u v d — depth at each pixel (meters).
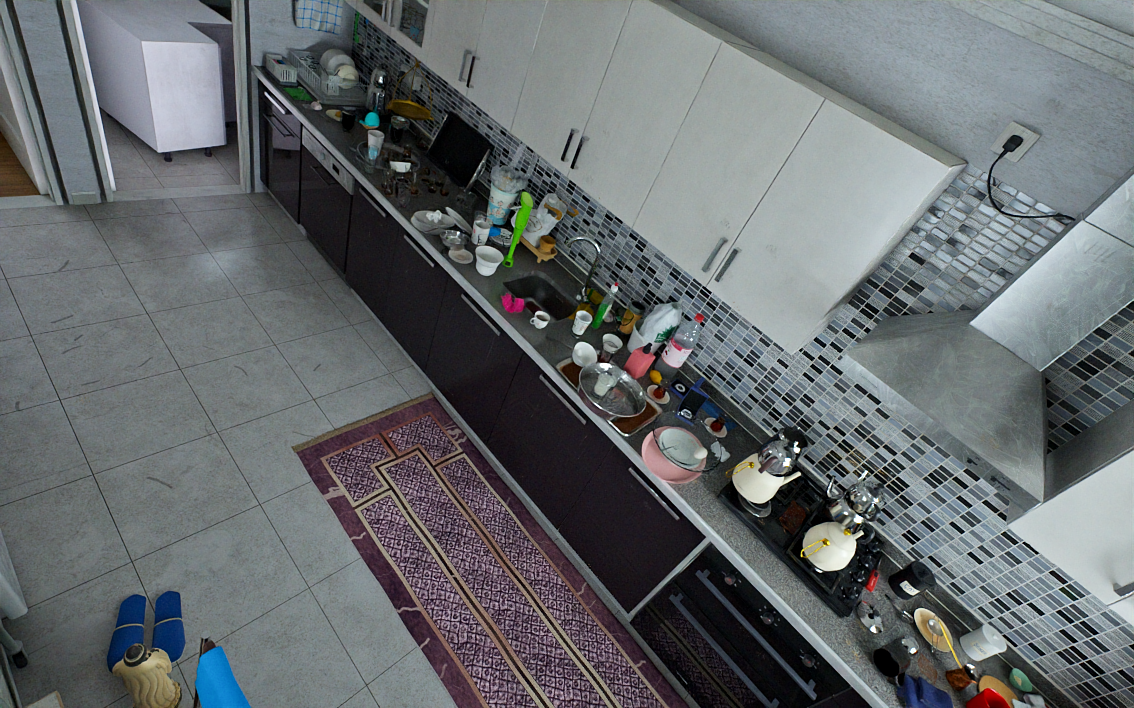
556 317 2.823
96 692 1.706
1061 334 1.461
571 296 2.707
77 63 2.781
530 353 2.305
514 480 2.827
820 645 1.739
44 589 1.845
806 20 1.823
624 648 2.407
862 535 2.102
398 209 2.723
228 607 1.995
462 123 3.083
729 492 2.019
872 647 1.797
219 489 2.291
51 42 2.666
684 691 2.369
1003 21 1.490
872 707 1.676
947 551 2.009
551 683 2.194
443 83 3.146
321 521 2.345
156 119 3.527
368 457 2.647
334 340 3.126
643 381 2.409
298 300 3.256
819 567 1.857
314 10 3.293
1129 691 1.754
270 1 3.174
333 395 2.846
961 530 1.955
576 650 2.326
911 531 2.076
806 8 1.813
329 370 2.956
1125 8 1.112
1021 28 1.470
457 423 3.004
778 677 1.887
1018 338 1.526
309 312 3.217
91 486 2.126
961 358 1.551
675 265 2.444
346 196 3.063
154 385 2.529
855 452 2.135
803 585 1.884
